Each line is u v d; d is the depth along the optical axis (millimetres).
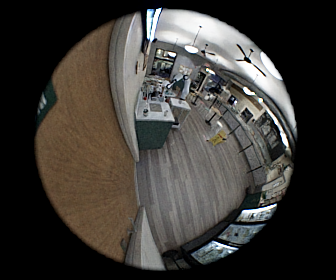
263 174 1299
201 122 2923
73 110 81
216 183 1510
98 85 161
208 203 1168
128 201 472
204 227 762
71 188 51
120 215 237
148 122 944
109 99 288
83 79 74
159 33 891
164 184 1295
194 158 1807
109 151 329
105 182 231
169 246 419
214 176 1623
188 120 2713
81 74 56
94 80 126
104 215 121
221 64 2194
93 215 72
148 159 1512
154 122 966
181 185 1350
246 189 1457
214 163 1871
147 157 1531
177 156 1724
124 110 427
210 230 630
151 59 2849
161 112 1030
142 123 936
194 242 422
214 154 2074
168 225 797
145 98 1091
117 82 261
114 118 397
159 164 1510
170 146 1837
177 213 984
